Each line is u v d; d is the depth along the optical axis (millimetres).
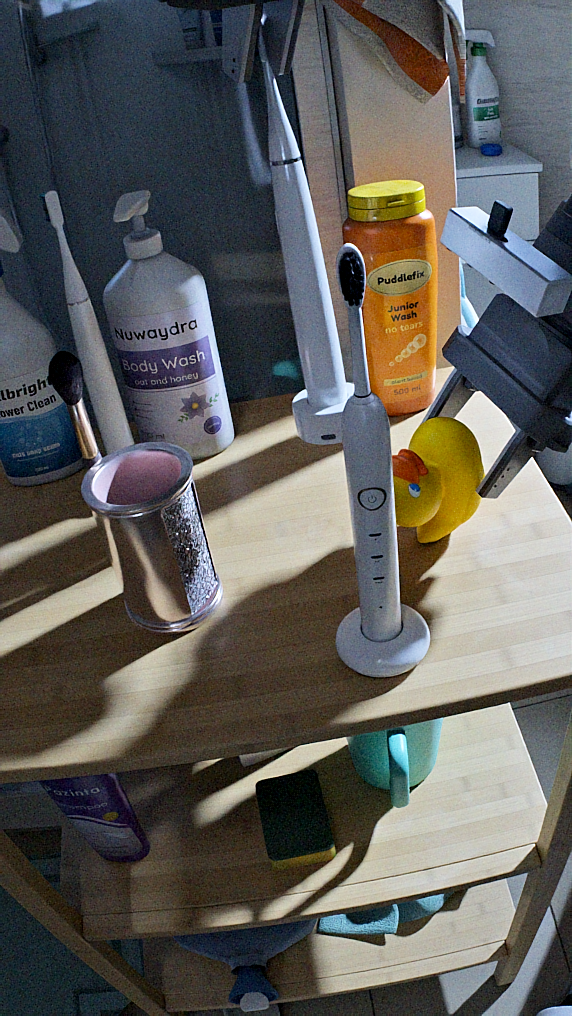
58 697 517
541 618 521
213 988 884
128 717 498
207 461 718
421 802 761
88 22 1361
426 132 678
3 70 1391
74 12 1341
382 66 635
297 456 707
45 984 1030
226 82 1491
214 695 505
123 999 996
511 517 607
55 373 510
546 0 1426
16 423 679
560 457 1808
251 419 766
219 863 731
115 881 721
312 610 556
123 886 716
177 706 501
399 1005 975
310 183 745
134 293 621
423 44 584
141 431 712
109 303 632
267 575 590
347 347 862
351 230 627
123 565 518
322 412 506
